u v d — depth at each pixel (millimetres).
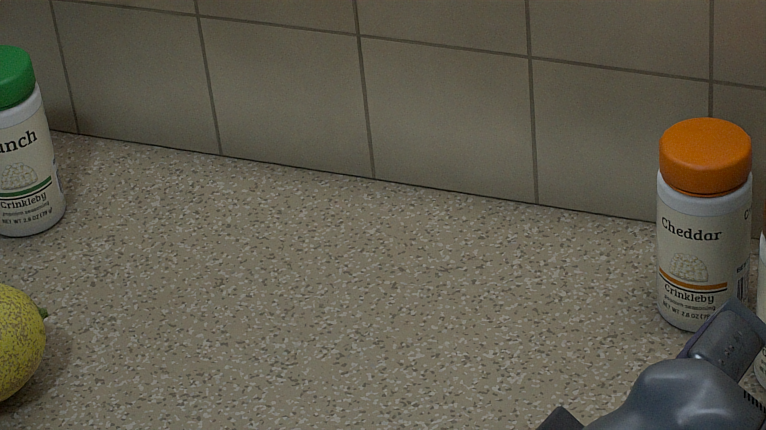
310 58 1141
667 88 1058
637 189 1110
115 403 1034
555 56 1073
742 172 978
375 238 1134
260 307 1091
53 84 1235
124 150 1235
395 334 1060
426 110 1132
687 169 972
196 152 1225
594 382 1013
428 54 1106
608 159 1104
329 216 1156
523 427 990
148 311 1097
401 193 1169
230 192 1186
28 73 1113
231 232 1152
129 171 1215
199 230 1156
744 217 996
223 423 1013
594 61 1065
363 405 1015
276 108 1176
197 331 1078
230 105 1188
